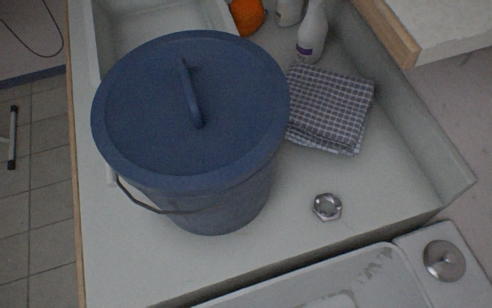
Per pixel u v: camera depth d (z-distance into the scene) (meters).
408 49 0.236
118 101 0.429
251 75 0.443
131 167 0.378
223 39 0.474
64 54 1.906
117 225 0.595
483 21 0.245
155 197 0.428
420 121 0.589
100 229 0.593
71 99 0.741
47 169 1.690
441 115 0.563
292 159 0.647
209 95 0.429
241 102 0.421
